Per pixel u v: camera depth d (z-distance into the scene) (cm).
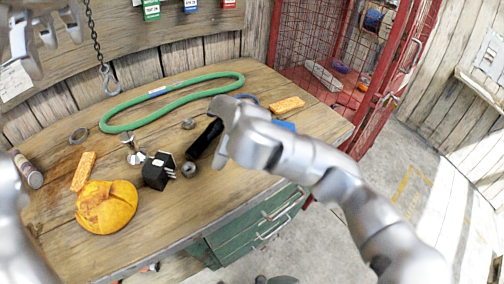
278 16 82.0
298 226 119.6
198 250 52.5
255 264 100.0
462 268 79.3
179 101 56.7
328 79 96.8
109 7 41.0
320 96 91.2
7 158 7.6
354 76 114.2
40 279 5.4
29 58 11.4
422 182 148.5
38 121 43.6
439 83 154.3
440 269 9.1
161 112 52.8
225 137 31.7
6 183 6.8
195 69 76.5
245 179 41.6
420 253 11.4
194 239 33.4
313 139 24.0
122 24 47.1
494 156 111.0
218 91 62.6
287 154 21.2
